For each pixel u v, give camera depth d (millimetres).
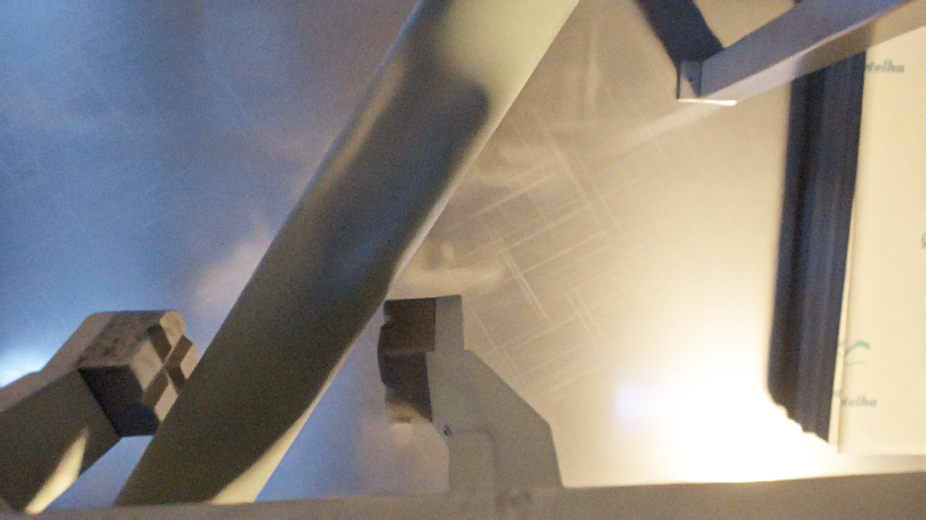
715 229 342
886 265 312
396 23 326
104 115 325
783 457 357
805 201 342
